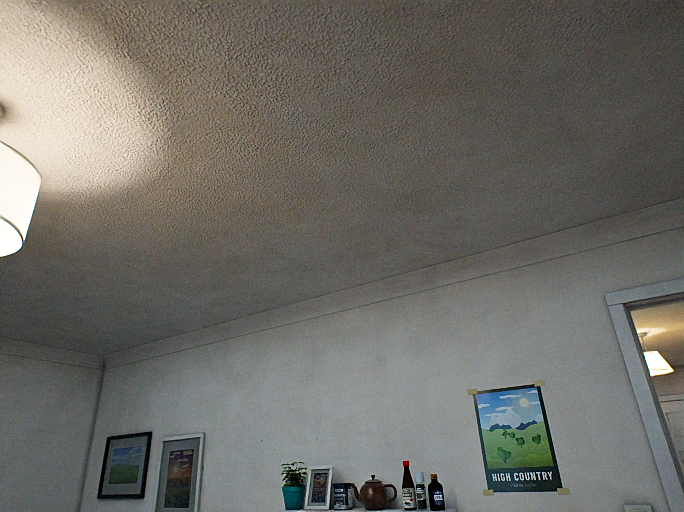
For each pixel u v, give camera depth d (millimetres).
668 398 5156
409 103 1323
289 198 1752
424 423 2211
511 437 1981
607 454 1777
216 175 1601
